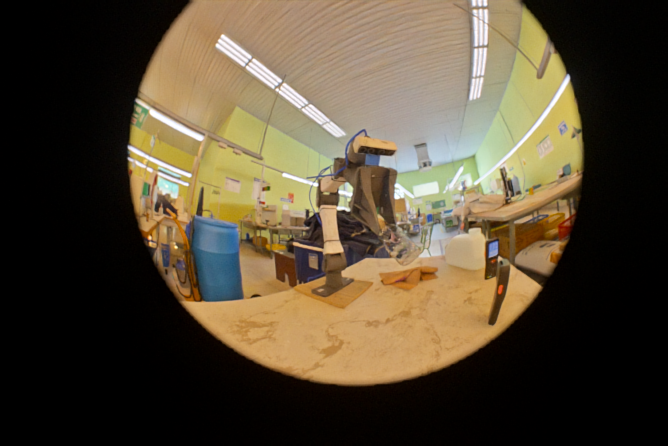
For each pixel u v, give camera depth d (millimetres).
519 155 3830
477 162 9648
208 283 517
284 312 237
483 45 2407
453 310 194
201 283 479
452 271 441
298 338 144
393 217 262
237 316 146
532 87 2097
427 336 133
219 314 116
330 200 619
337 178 469
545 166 2192
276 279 1627
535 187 2539
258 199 3387
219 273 639
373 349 125
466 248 440
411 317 221
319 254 1337
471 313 150
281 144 6329
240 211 3932
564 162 1273
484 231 1166
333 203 612
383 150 309
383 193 311
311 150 8148
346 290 411
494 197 1431
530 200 680
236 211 3797
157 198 703
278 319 198
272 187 5432
